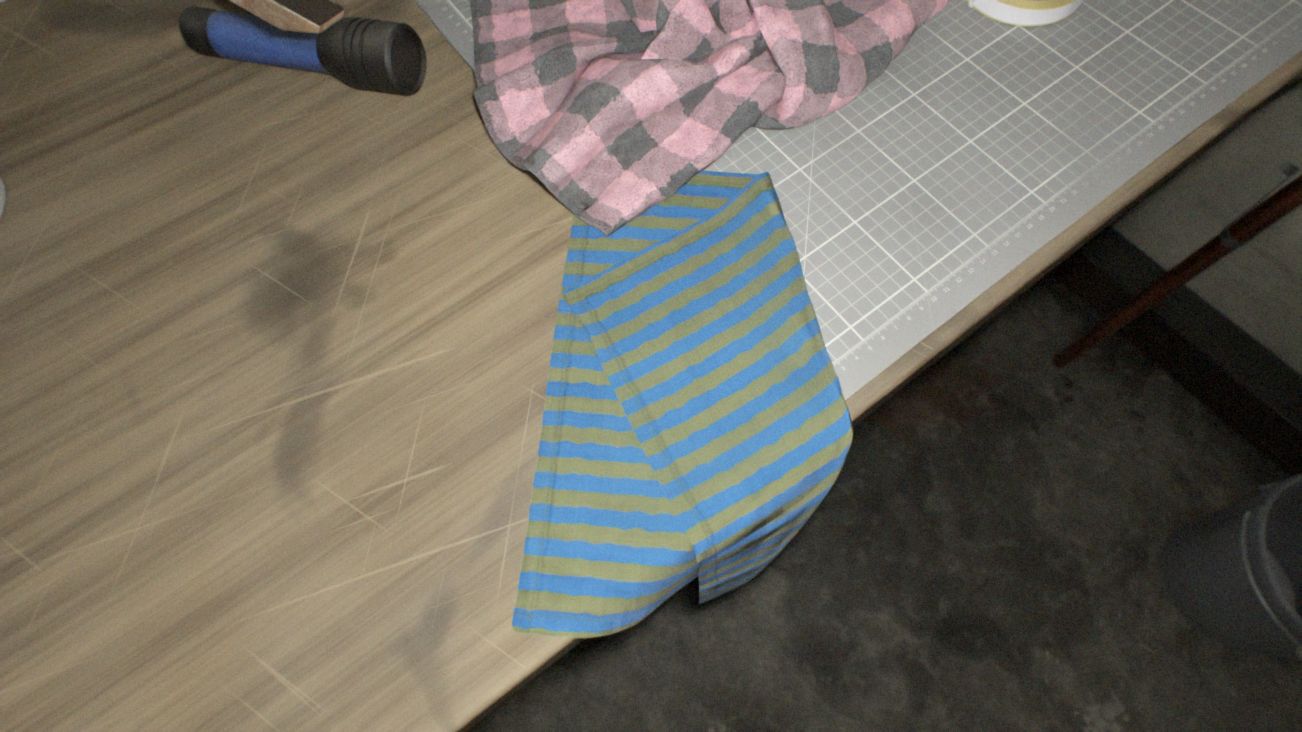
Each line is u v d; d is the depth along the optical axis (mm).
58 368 370
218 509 336
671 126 398
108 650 312
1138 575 1131
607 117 363
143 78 455
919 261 377
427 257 391
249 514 335
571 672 1099
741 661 1097
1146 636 1094
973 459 1218
